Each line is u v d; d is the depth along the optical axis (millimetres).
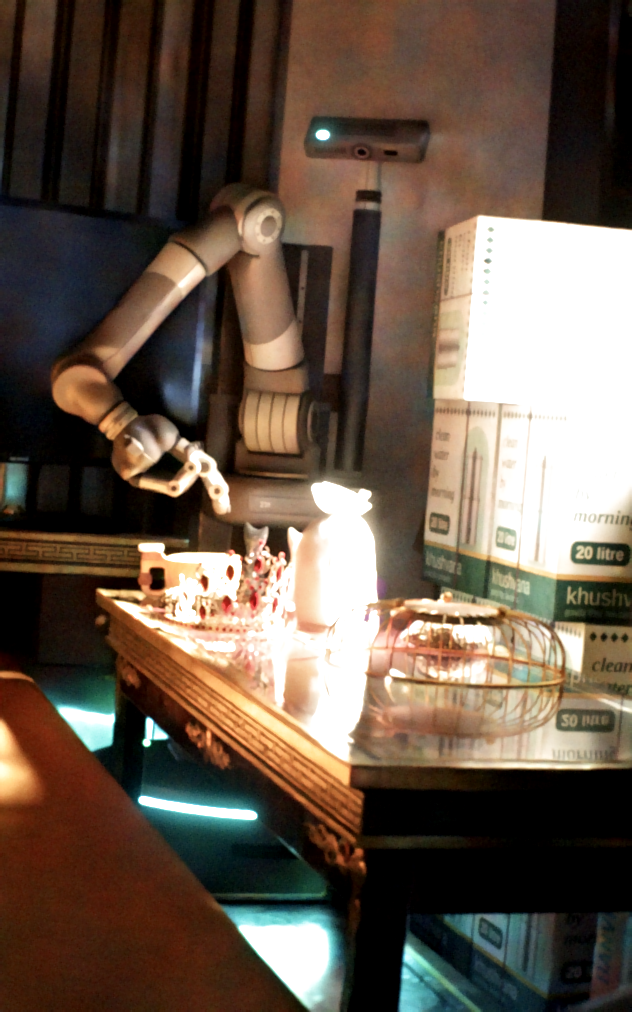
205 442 3342
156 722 2593
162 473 2937
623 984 2279
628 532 2714
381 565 4419
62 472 4246
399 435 4407
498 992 2876
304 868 3085
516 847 1692
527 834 1701
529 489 2814
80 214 3818
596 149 4156
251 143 4302
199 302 4037
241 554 3365
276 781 1910
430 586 4455
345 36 4299
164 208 4287
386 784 1637
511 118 4422
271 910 2936
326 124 3346
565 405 2839
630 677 2729
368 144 3296
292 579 2881
